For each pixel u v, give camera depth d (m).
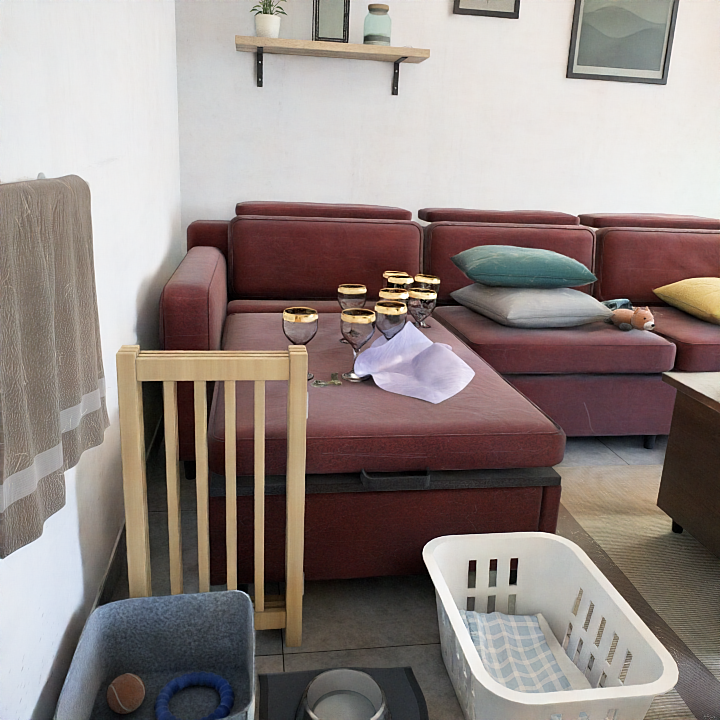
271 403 1.509
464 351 2.014
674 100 3.266
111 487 1.553
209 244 2.688
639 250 2.844
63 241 0.874
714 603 1.583
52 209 0.846
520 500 1.508
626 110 3.244
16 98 0.930
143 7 2.018
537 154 3.237
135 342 1.874
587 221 2.996
